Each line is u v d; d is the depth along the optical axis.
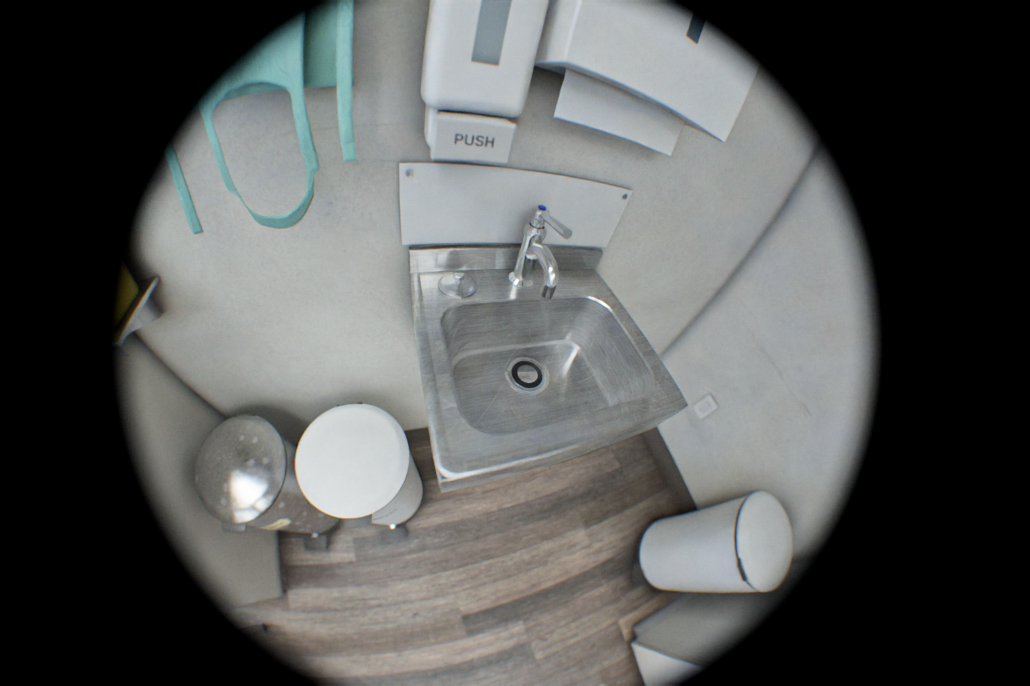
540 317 0.510
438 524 0.913
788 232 0.563
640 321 0.859
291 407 0.690
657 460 1.221
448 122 0.220
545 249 0.389
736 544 0.511
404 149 0.305
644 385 0.418
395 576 0.759
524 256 0.437
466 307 0.439
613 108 0.263
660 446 1.210
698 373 0.994
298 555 0.711
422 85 0.217
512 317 0.488
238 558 0.474
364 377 0.678
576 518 1.004
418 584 0.758
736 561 0.486
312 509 0.624
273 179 0.268
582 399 0.500
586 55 0.171
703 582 0.580
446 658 0.595
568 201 0.433
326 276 0.419
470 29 0.155
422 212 0.382
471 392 0.469
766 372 0.706
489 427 0.434
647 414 0.353
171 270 0.275
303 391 0.648
